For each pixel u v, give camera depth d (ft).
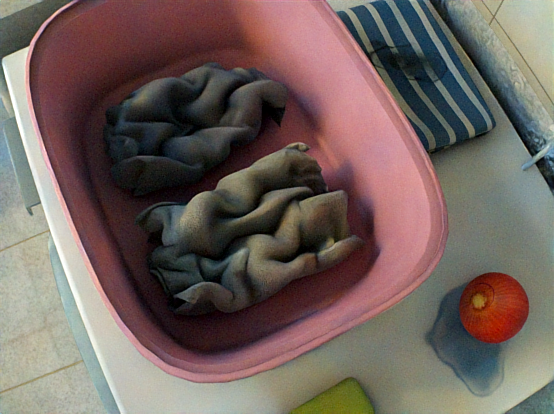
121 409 1.927
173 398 1.952
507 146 2.397
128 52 2.214
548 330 2.139
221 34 2.347
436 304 2.141
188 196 2.189
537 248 2.251
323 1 2.022
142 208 2.158
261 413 1.961
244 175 2.009
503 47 2.512
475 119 2.320
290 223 2.007
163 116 2.101
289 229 2.005
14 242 4.975
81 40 2.048
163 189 2.190
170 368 1.566
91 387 4.626
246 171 2.018
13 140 2.492
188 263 1.947
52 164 1.769
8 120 2.523
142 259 2.094
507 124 2.434
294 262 1.958
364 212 2.202
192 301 1.802
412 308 2.129
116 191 2.171
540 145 2.537
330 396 1.902
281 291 2.098
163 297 2.055
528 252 2.242
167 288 1.930
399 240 1.978
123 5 2.047
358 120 2.074
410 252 1.868
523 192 2.330
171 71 2.363
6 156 5.242
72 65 2.077
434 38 2.453
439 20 2.593
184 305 1.869
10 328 4.716
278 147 2.286
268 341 1.853
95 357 2.554
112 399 2.552
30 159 2.203
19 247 4.964
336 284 2.123
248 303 1.977
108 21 2.064
